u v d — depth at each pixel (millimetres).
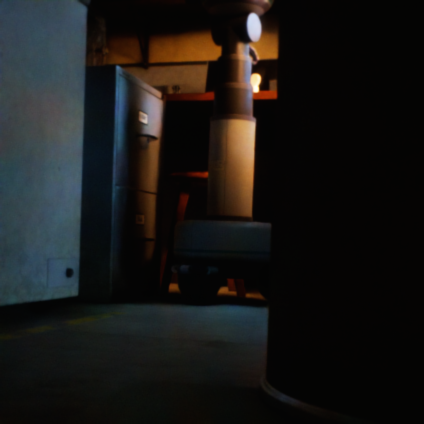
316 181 806
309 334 812
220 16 2479
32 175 1688
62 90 1814
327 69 793
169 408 852
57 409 828
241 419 811
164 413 827
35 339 1392
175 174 2760
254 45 3343
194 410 847
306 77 828
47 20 1727
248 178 2442
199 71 3415
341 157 773
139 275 2486
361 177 753
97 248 2252
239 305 2332
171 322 1769
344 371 766
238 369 1135
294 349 839
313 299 807
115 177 2254
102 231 2247
